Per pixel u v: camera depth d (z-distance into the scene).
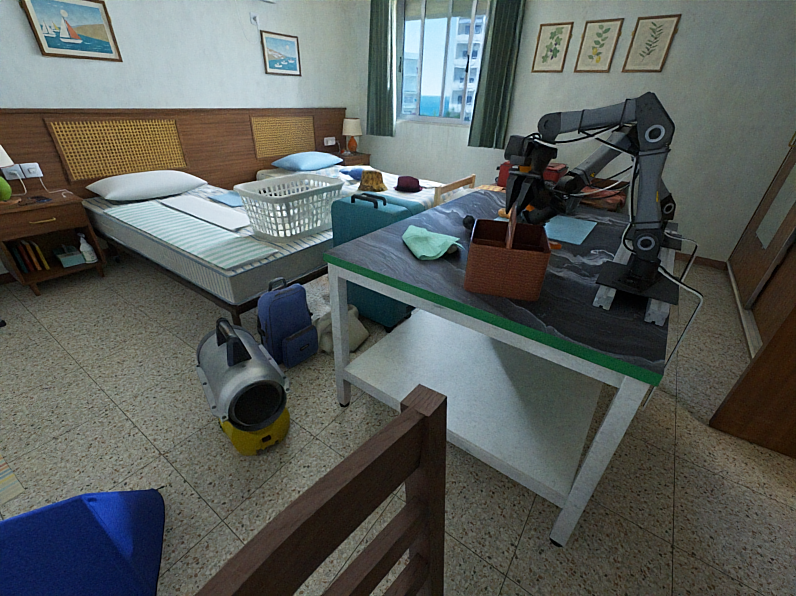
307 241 1.988
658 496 1.261
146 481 1.243
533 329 0.849
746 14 2.428
